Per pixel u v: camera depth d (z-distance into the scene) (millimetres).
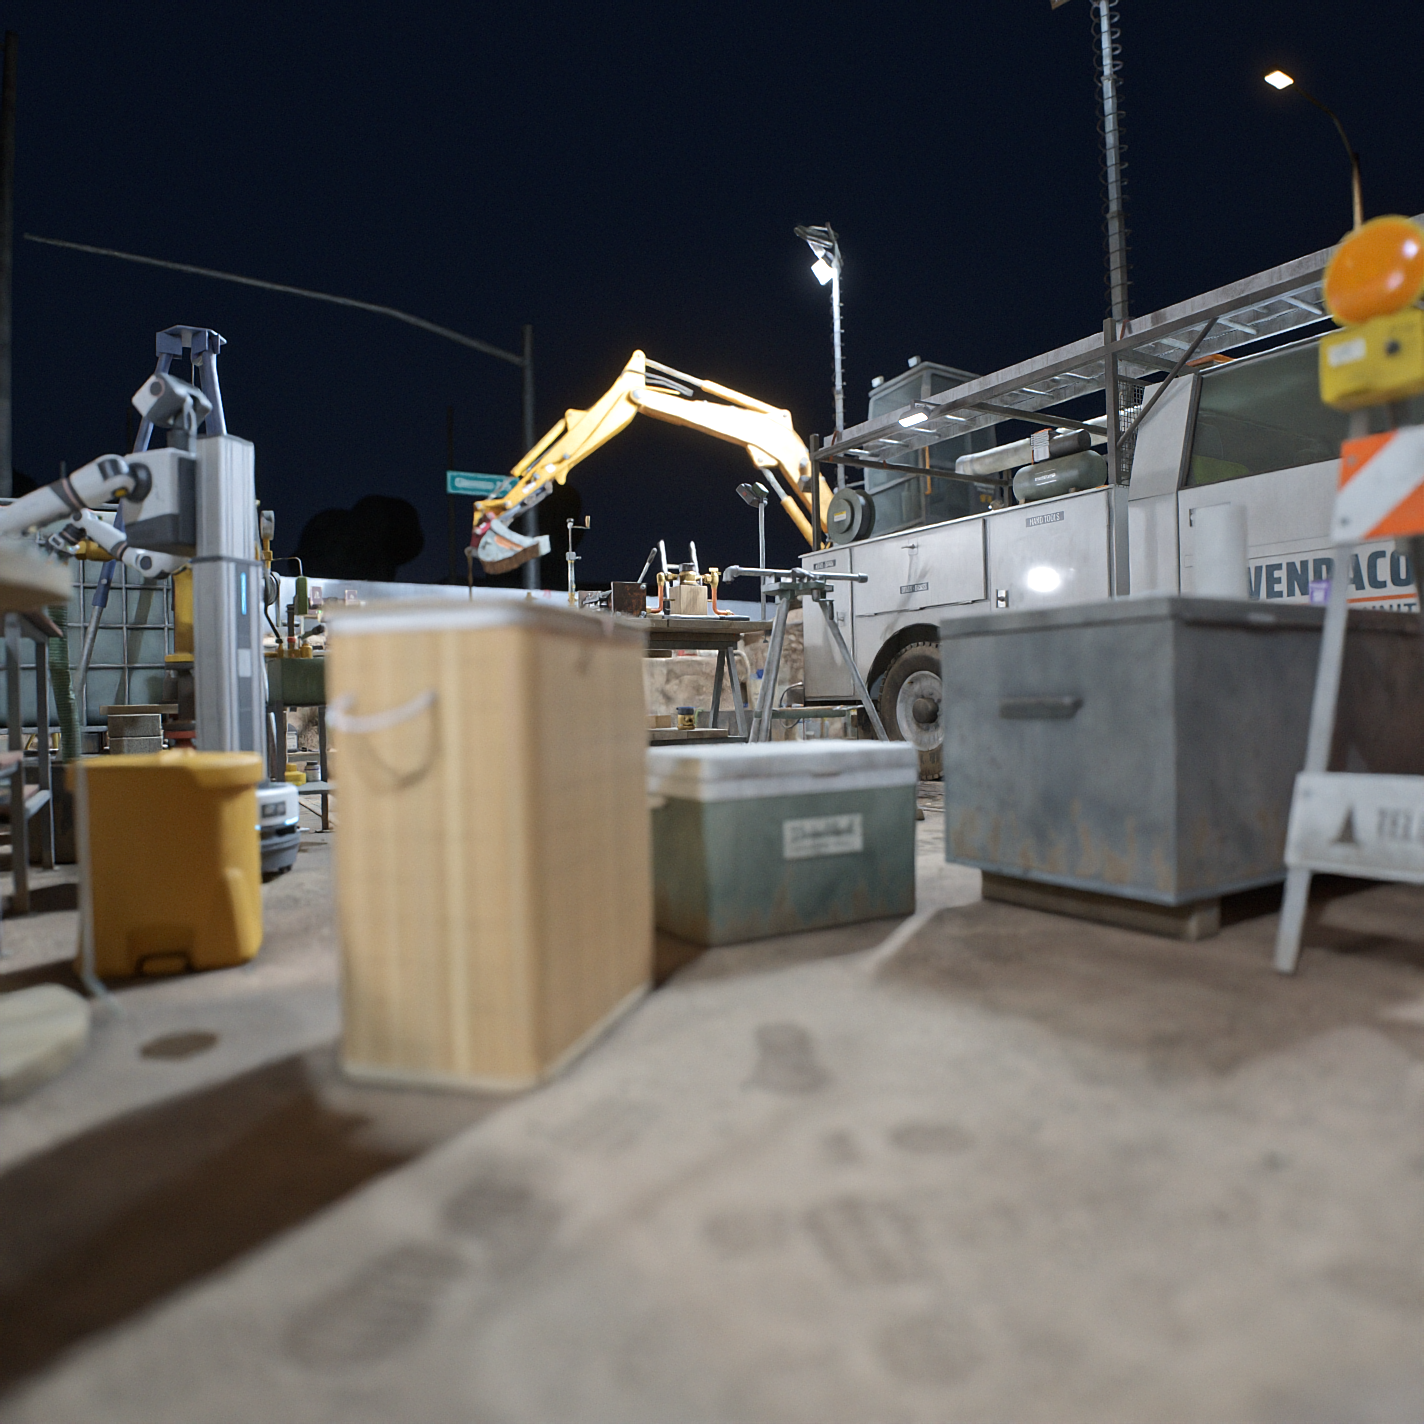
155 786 1756
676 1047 1387
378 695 1262
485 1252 862
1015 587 5005
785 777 2021
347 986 1285
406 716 1252
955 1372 689
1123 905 2015
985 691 2201
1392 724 2238
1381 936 1864
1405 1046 1281
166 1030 1474
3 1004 1466
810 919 2061
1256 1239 842
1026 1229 881
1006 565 5052
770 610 17295
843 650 3862
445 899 1244
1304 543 3754
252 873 1930
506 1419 649
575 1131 1113
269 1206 942
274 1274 825
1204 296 4323
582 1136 1100
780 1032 1442
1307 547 3744
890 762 2164
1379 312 1670
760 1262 839
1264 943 1849
